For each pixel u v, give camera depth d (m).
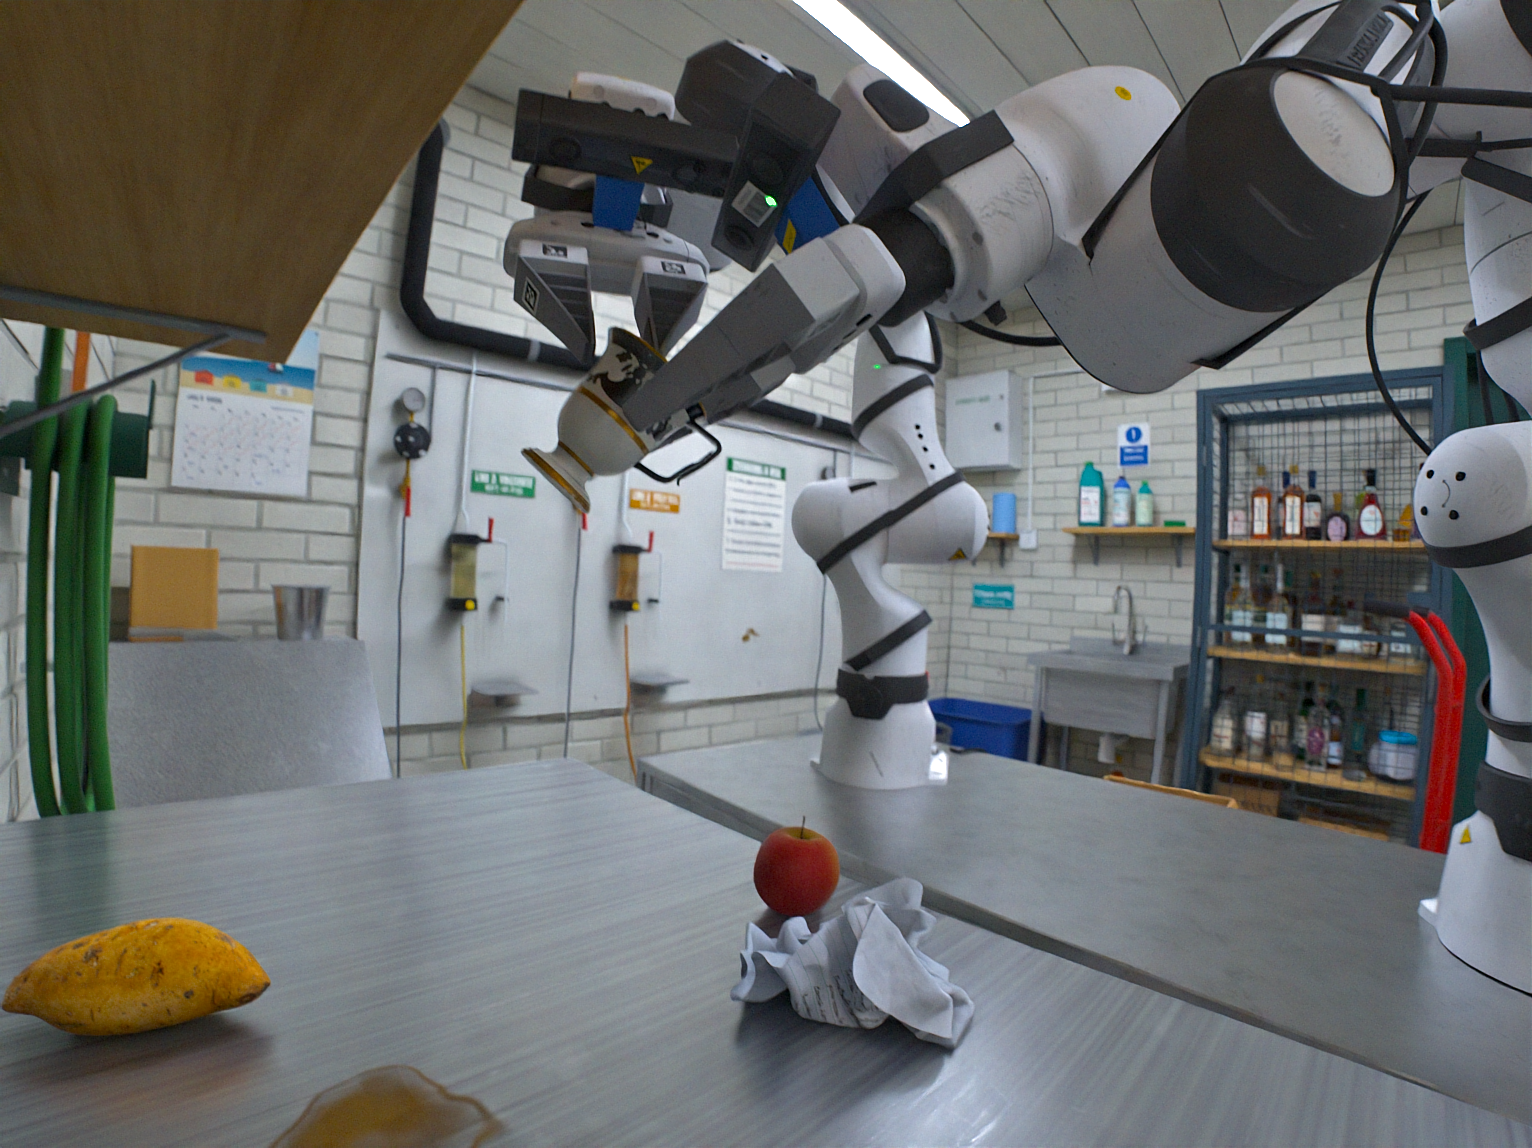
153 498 1.355
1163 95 0.318
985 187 0.288
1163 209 0.258
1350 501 2.299
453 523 1.844
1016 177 0.292
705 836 0.623
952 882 0.575
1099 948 0.453
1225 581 2.624
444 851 0.536
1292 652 2.354
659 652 2.347
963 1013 0.339
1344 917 0.477
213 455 1.427
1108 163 0.307
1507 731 0.394
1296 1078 0.284
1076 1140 0.257
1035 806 0.788
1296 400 2.436
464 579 1.787
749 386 0.341
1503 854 0.394
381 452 1.695
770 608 2.693
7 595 0.604
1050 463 3.223
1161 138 0.267
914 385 0.871
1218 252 0.245
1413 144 0.293
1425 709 1.806
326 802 0.614
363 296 1.647
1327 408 2.313
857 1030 0.339
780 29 1.572
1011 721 3.294
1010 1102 0.282
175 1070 0.257
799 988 0.333
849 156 0.324
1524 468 0.352
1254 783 2.345
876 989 0.322
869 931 0.337
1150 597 2.871
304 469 1.572
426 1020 0.319
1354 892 0.521
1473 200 0.430
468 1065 0.290
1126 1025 0.336
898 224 0.300
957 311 0.343
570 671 2.067
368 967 0.358
